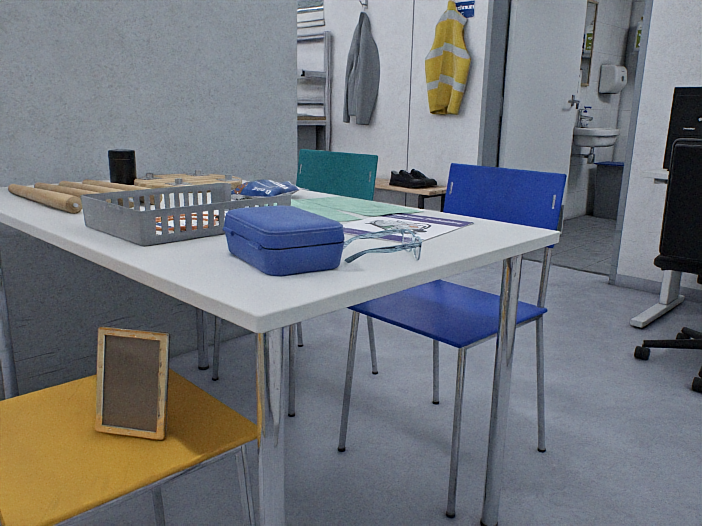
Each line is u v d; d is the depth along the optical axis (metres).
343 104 4.824
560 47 4.376
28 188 1.542
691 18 3.054
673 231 2.163
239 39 2.353
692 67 3.087
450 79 4.051
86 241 1.106
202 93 2.283
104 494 0.831
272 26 2.451
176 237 1.112
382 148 4.618
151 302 2.297
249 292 0.826
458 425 1.457
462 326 1.503
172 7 2.136
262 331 0.745
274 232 0.883
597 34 5.400
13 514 0.787
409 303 1.671
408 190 4.109
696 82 3.086
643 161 3.327
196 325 2.266
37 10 1.834
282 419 0.871
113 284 2.174
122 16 2.018
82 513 0.819
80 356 2.137
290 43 2.531
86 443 0.954
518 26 3.966
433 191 4.023
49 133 1.925
